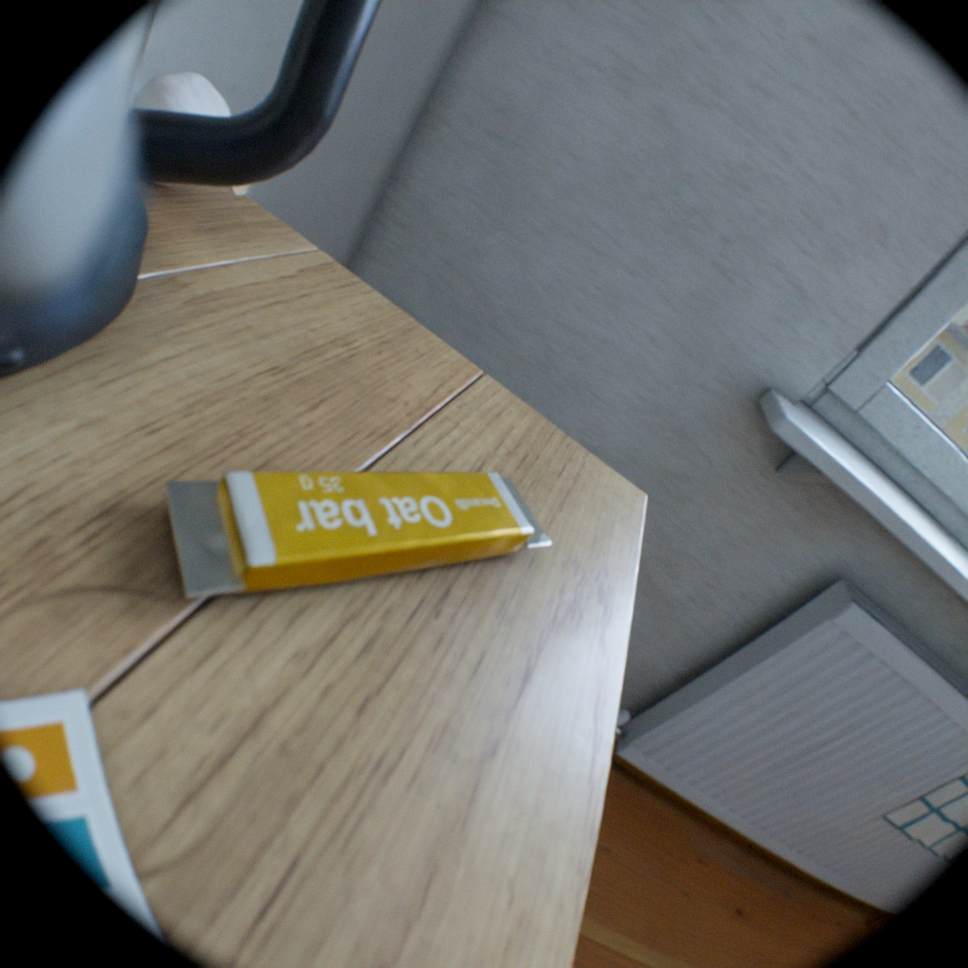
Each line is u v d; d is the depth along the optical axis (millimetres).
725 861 1184
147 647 105
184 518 120
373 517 146
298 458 169
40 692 85
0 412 117
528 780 132
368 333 252
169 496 122
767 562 905
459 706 137
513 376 891
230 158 154
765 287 719
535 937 104
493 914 103
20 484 109
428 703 133
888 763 905
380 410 212
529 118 710
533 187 751
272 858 90
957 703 802
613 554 233
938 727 835
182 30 344
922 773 890
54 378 134
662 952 932
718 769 1039
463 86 713
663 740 1038
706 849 1184
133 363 156
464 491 178
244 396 174
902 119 575
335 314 247
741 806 1073
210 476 144
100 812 77
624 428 875
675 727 1010
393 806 110
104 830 75
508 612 172
